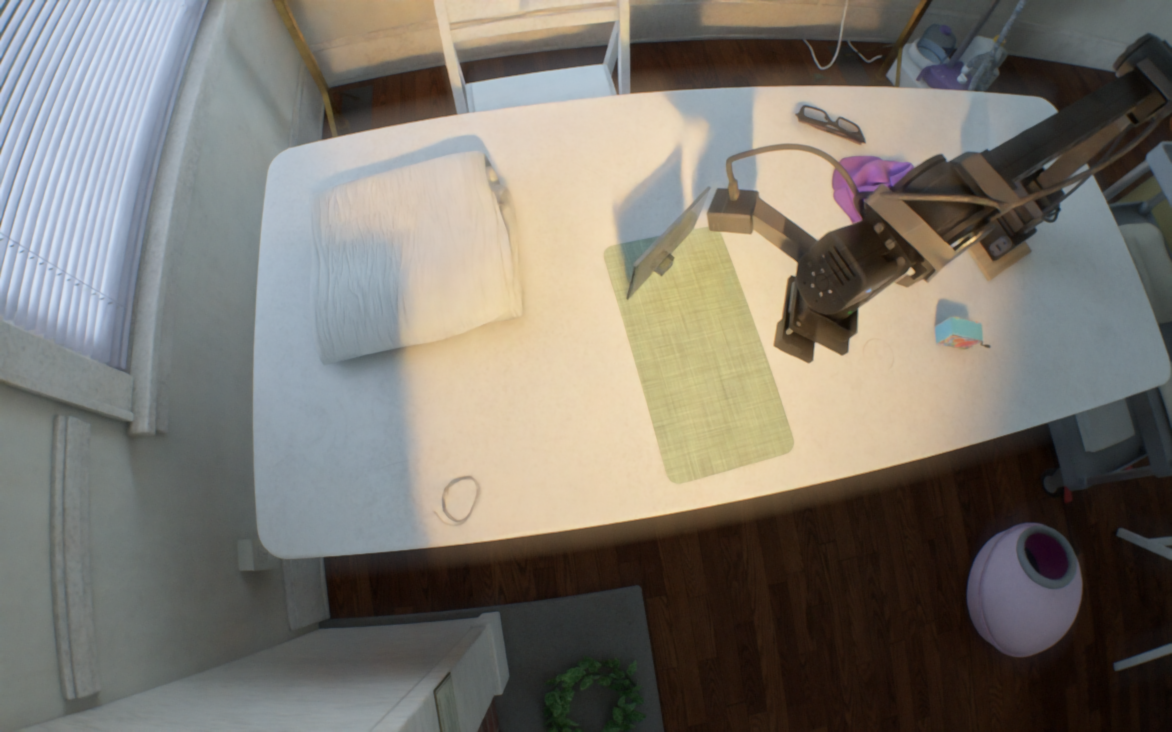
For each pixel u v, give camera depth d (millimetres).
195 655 815
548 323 853
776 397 815
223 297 1157
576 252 888
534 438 801
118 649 635
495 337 846
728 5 1835
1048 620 1146
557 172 935
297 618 1214
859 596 1396
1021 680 1285
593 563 1439
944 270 883
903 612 1376
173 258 949
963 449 1515
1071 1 1701
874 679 1321
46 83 607
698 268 878
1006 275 882
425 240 839
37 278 617
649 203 916
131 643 667
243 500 1117
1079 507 1443
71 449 623
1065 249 903
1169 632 1277
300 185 936
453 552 1448
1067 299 869
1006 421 800
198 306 1049
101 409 702
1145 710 1198
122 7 772
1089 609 1336
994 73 1853
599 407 814
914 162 953
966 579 1395
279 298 869
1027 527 1313
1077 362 830
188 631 817
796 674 1336
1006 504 1458
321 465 788
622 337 846
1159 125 2003
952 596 1382
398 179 875
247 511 1124
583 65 1950
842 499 1480
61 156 660
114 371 750
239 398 1177
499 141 956
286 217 916
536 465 789
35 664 475
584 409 813
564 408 814
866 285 397
